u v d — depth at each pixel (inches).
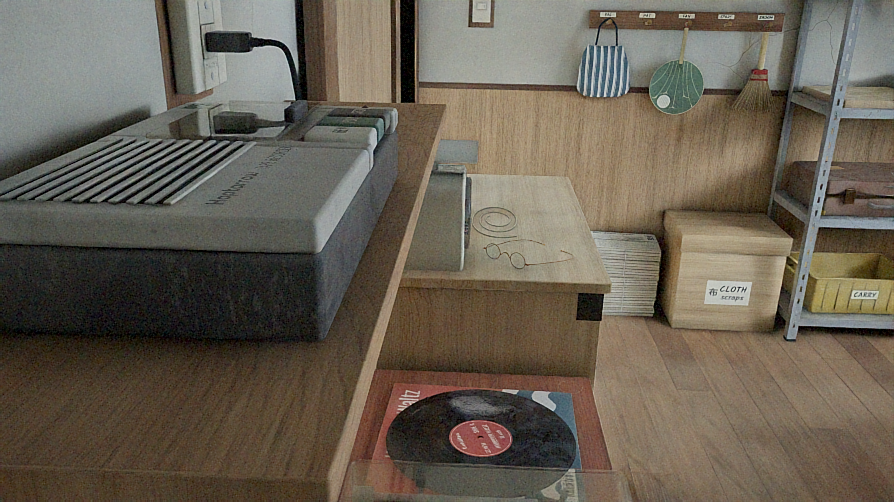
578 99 119.49
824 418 94.87
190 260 12.85
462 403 50.24
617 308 122.45
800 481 82.84
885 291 113.86
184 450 10.54
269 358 13.09
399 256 18.04
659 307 125.98
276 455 10.47
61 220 12.69
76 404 11.61
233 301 13.07
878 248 125.82
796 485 82.17
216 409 11.54
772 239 112.31
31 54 17.38
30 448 10.53
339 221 14.68
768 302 116.13
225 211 12.92
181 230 12.65
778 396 99.69
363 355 13.26
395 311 54.53
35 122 17.61
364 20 58.35
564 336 54.61
